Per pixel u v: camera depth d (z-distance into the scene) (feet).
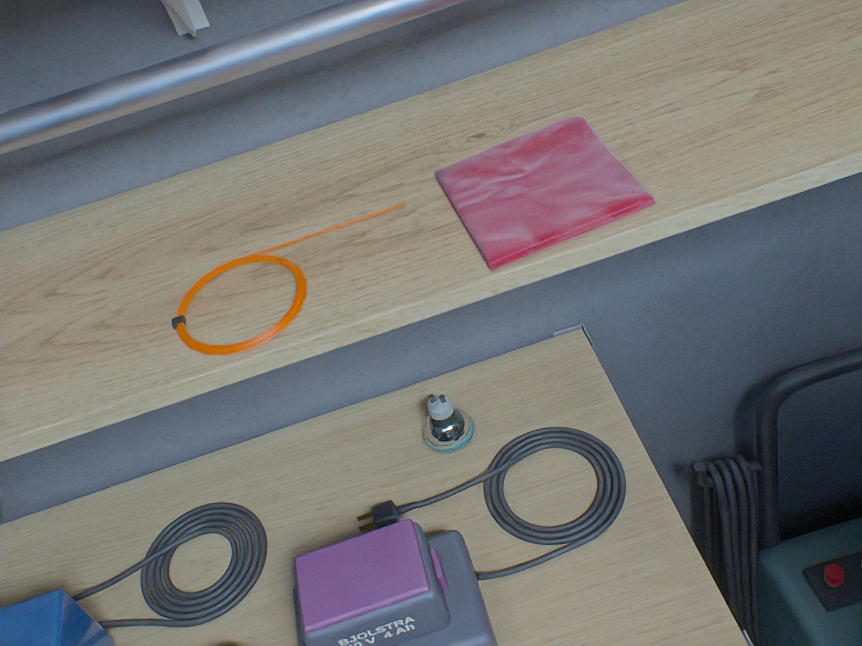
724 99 2.387
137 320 2.330
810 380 3.691
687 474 4.450
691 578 2.783
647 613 2.741
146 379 2.175
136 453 3.508
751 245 3.498
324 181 2.554
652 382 3.920
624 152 2.337
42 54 2.438
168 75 2.080
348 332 2.155
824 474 4.715
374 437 3.424
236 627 3.024
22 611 2.802
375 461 3.347
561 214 2.204
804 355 4.024
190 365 2.173
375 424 3.465
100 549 3.369
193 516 3.344
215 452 3.555
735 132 2.289
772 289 3.691
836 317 3.897
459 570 2.782
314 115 2.722
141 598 3.186
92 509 3.506
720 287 3.616
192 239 2.511
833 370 3.689
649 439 4.191
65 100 2.083
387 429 3.435
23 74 2.462
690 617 2.705
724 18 2.634
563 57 2.696
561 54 2.709
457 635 2.646
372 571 2.583
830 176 2.166
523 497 3.102
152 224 2.602
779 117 2.288
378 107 2.751
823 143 2.188
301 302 2.223
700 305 3.661
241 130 2.703
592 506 2.998
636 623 2.728
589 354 3.457
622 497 2.996
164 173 2.742
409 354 3.481
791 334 3.908
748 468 3.971
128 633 3.105
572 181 2.278
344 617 2.514
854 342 4.038
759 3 2.642
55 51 2.440
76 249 2.602
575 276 3.401
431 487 3.214
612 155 2.317
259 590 3.096
